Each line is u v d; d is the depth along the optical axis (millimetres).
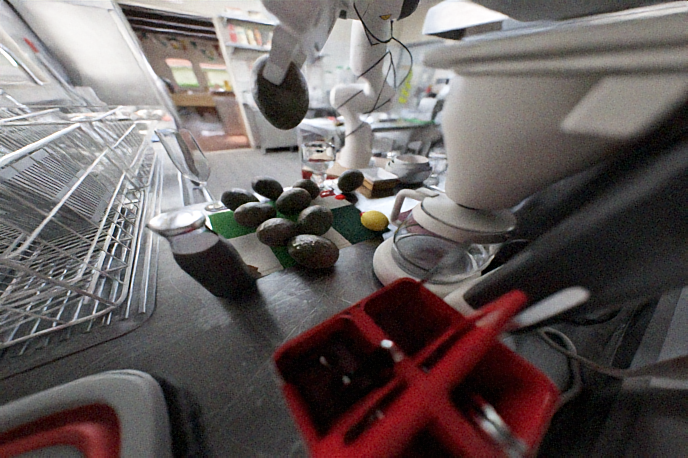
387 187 605
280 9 136
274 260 344
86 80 1994
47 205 312
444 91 3481
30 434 146
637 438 150
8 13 1519
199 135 4812
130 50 1992
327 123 1876
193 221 182
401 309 245
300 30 146
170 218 186
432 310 196
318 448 101
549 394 128
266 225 322
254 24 2709
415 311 222
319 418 177
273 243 324
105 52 1931
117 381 165
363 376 206
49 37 1742
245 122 3530
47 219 220
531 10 132
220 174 2734
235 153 3615
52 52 1799
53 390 159
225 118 4533
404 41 3666
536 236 265
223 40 2677
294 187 468
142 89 2214
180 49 6377
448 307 177
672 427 144
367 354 179
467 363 79
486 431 102
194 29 6042
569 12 133
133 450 134
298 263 341
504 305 107
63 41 1786
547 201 245
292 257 323
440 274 233
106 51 1930
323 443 103
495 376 170
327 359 190
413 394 76
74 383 164
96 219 365
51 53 1861
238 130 4830
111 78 2059
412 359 157
